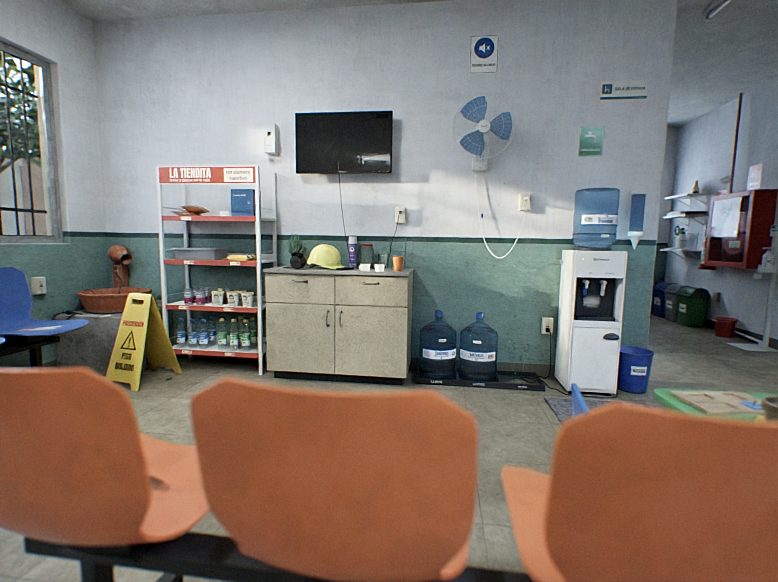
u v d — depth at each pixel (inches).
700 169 216.34
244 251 133.45
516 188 120.43
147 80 131.42
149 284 139.13
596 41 113.53
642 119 114.16
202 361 136.32
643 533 22.22
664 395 58.30
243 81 127.47
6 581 48.45
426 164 123.03
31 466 27.32
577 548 23.62
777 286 164.41
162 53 129.81
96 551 34.27
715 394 57.64
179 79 130.04
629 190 116.57
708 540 21.58
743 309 182.52
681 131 234.98
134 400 102.80
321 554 26.01
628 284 119.33
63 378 25.24
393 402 22.21
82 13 126.91
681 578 22.60
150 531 32.30
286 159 128.34
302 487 24.52
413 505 24.06
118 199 137.18
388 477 23.56
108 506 27.98
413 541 24.93
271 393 22.98
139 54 130.81
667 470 20.89
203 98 129.69
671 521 21.65
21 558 51.93
